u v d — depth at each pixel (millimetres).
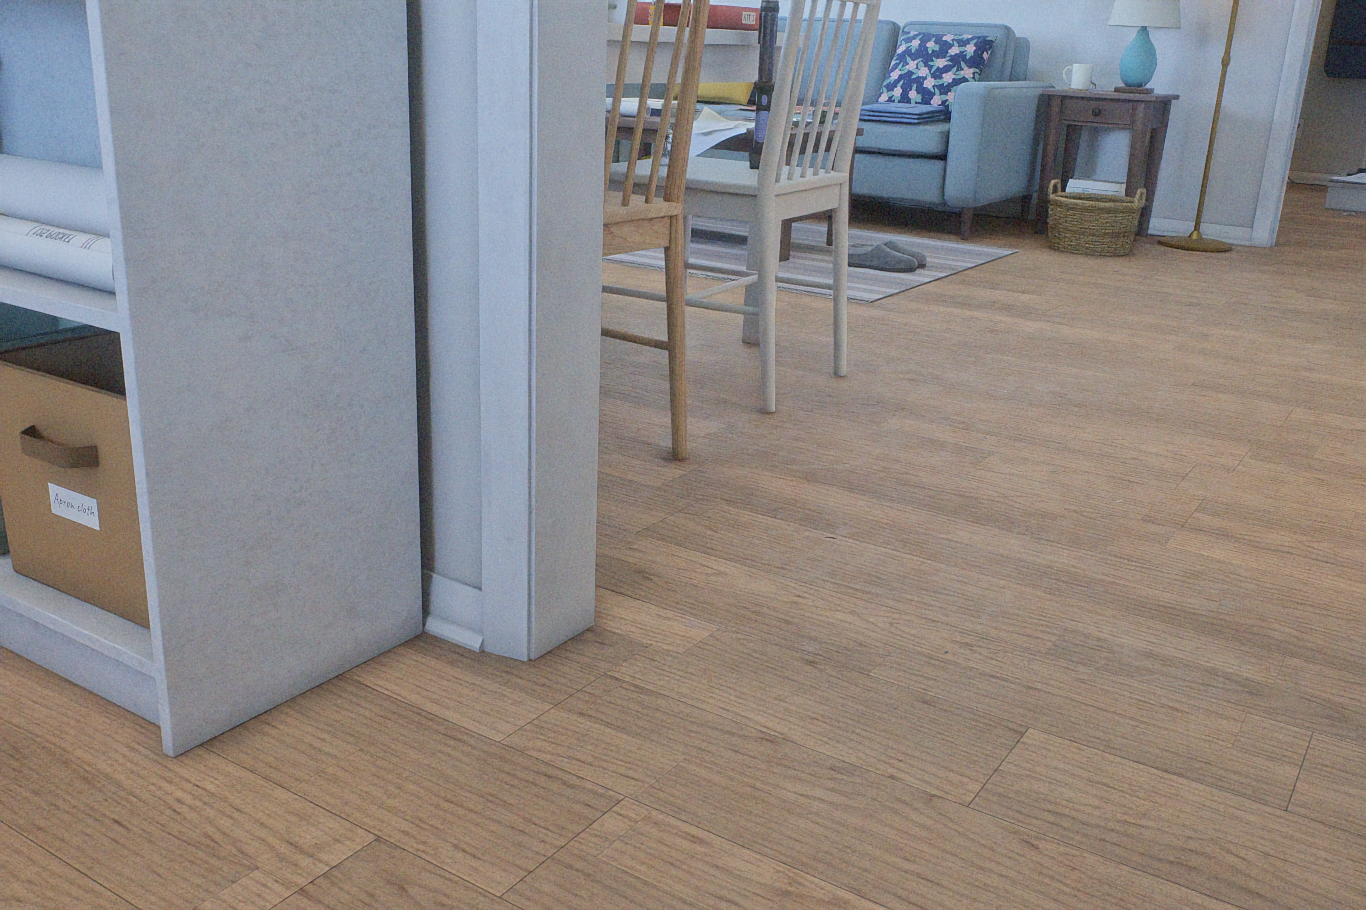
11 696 1388
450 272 1438
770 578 1779
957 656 1576
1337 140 7817
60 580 1405
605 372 2813
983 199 4910
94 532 1342
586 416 1504
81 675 1408
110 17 1064
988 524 2018
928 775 1316
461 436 1493
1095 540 1972
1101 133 5405
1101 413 2669
